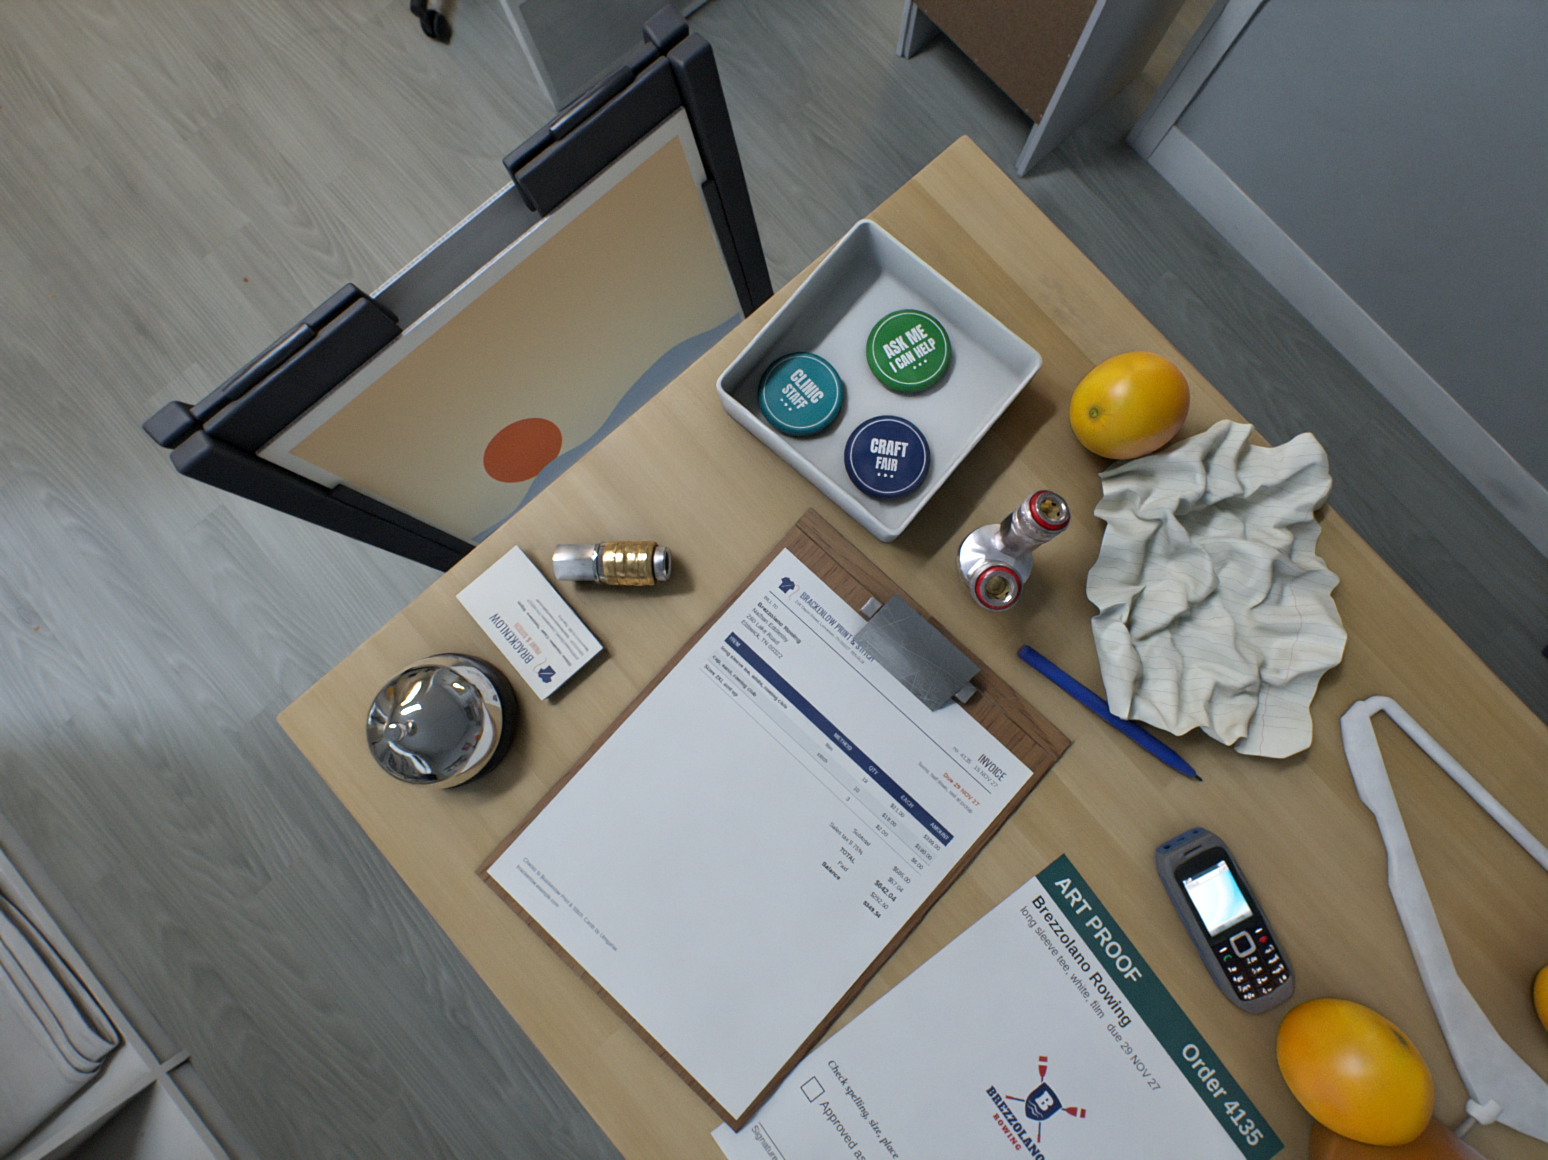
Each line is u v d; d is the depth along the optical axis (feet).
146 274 4.593
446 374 1.794
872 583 1.303
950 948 1.246
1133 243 4.605
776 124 4.696
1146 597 1.294
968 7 4.031
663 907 1.243
